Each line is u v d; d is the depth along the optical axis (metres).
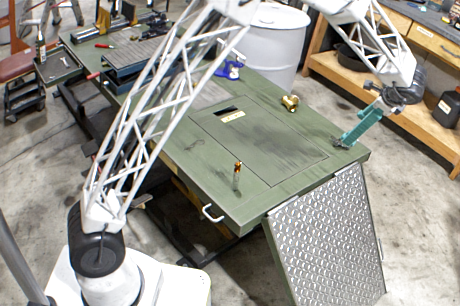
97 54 1.422
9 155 1.461
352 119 2.704
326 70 2.717
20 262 0.597
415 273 2.031
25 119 1.643
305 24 1.840
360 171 1.548
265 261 1.753
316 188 1.366
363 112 1.286
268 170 1.320
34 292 0.680
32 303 0.614
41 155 1.566
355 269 1.644
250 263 1.718
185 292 1.225
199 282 1.267
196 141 1.280
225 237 1.748
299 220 1.328
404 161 2.598
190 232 1.691
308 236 1.381
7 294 1.117
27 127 1.619
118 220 0.698
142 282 0.947
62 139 1.687
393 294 1.901
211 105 1.436
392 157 2.578
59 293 0.816
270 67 1.910
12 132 1.547
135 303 0.905
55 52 1.392
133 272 0.872
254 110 1.504
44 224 1.377
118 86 1.268
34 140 1.595
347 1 0.591
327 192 1.416
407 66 0.825
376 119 1.076
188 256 1.564
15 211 1.326
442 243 2.240
